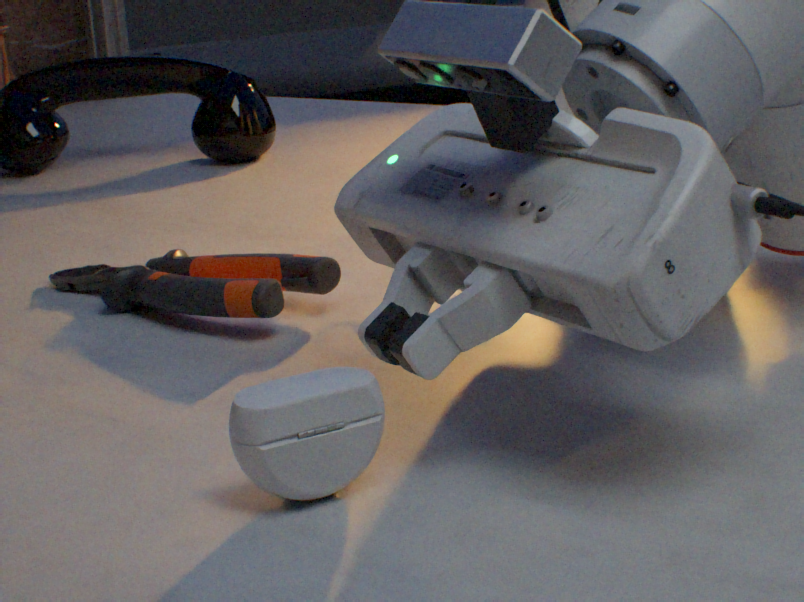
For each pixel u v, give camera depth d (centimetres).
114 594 51.6
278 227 97.1
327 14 232.4
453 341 58.1
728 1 60.5
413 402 66.8
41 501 59.3
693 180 52.8
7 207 108.1
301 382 57.0
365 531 55.0
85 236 98.5
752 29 60.7
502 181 60.5
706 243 53.3
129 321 80.6
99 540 55.7
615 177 56.9
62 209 106.2
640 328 52.7
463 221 59.8
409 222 62.2
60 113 144.0
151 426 66.1
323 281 78.3
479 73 56.3
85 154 124.2
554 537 53.5
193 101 144.6
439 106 133.0
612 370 68.8
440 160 64.6
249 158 116.0
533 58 54.3
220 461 62.0
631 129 56.5
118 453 63.5
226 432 64.9
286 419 55.5
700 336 72.2
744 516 53.9
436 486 58.3
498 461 60.1
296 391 56.2
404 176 65.2
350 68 235.9
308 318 79.0
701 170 53.0
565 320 56.8
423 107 133.1
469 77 57.0
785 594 48.4
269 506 57.6
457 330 57.8
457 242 59.2
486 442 62.0
